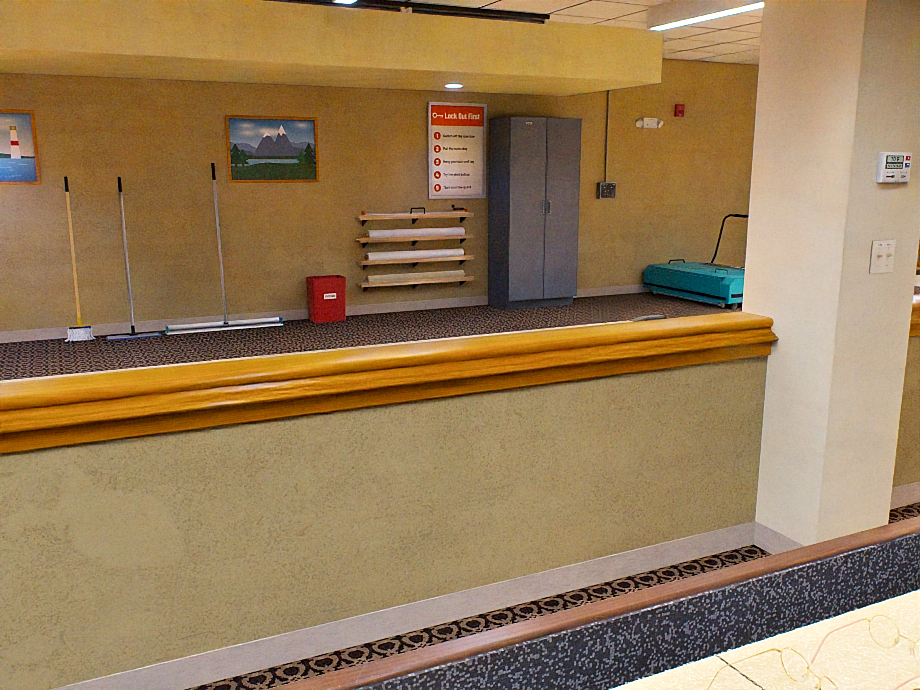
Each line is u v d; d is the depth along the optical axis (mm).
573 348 2740
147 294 7521
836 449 2957
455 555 2689
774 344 3098
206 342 7096
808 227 2912
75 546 2174
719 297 8710
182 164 7450
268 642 2456
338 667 2475
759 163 3087
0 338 7071
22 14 5378
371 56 6409
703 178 10016
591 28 7192
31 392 2075
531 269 8660
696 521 3127
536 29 6969
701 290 8976
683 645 1349
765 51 3016
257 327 7762
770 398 3139
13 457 2072
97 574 2211
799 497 3054
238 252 7802
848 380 2919
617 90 9271
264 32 6040
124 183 7273
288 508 2411
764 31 3012
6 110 6774
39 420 2055
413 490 2579
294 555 2446
